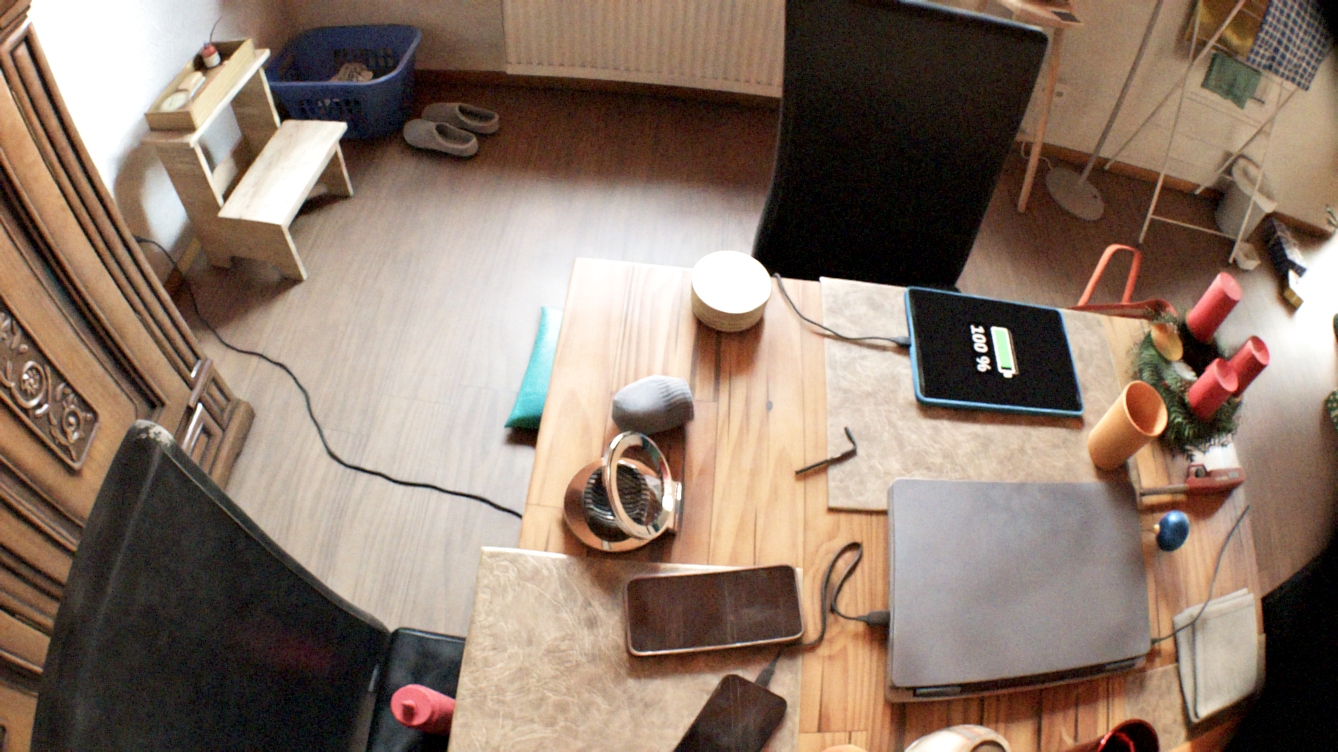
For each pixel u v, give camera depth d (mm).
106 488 430
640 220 1974
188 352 1284
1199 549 572
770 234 1212
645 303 820
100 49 1316
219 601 509
